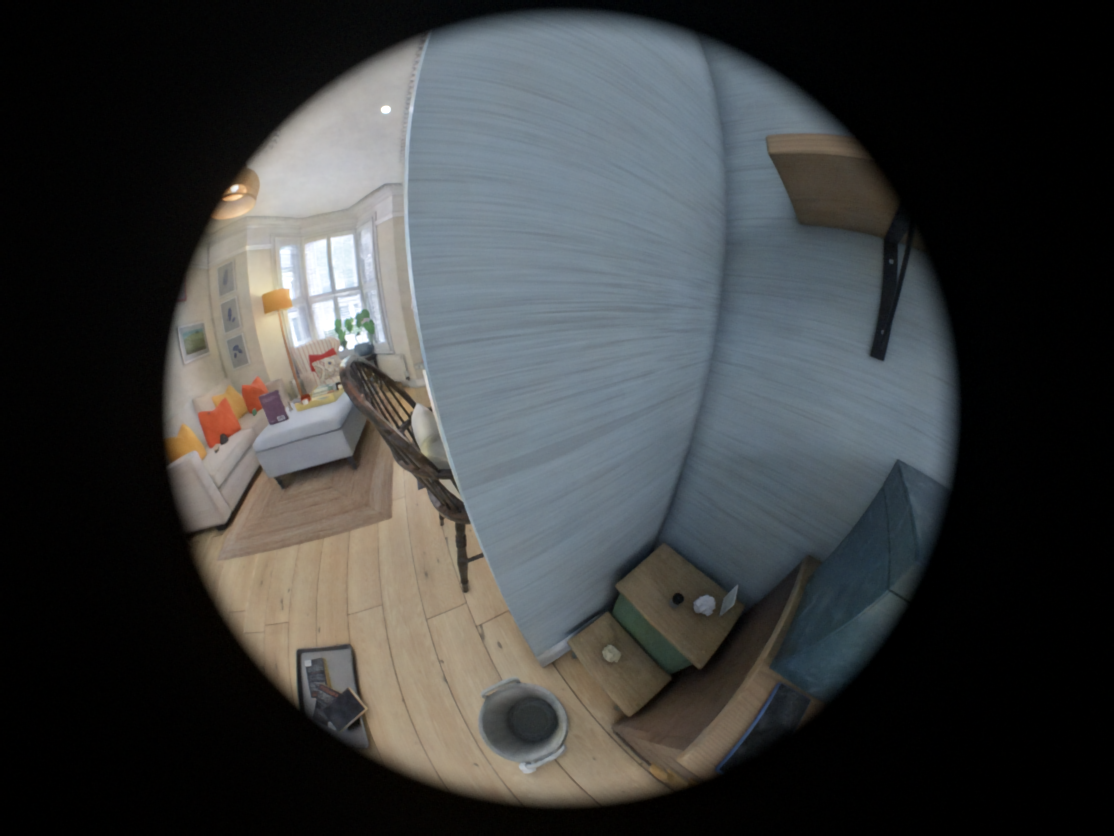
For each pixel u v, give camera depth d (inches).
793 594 9.63
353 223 92.35
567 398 9.79
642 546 24.06
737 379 15.52
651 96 5.93
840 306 8.39
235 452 39.07
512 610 13.96
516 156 5.17
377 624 25.35
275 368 79.22
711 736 3.97
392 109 30.79
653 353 12.13
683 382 15.28
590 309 8.83
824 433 10.82
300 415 53.41
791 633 6.99
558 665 23.89
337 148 36.31
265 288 64.50
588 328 9.10
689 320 13.18
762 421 14.53
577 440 11.08
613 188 7.28
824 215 6.25
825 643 4.00
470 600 32.41
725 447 17.52
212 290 38.47
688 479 21.40
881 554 3.89
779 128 5.99
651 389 13.20
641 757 10.16
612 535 17.76
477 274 6.15
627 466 14.77
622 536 19.13
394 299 107.66
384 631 24.66
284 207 50.33
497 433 8.46
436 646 24.63
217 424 36.81
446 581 35.03
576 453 11.38
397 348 121.34
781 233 9.81
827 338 9.62
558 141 5.50
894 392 6.45
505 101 4.06
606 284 8.81
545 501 11.38
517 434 8.99
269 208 43.30
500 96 3.90
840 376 9.40
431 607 30.29
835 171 3.01
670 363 13.47
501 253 6.27
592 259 8.04
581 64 4.04
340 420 54.32
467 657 23.95
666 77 5.55
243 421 53.19
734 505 17.58
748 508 16.46
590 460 12.24
